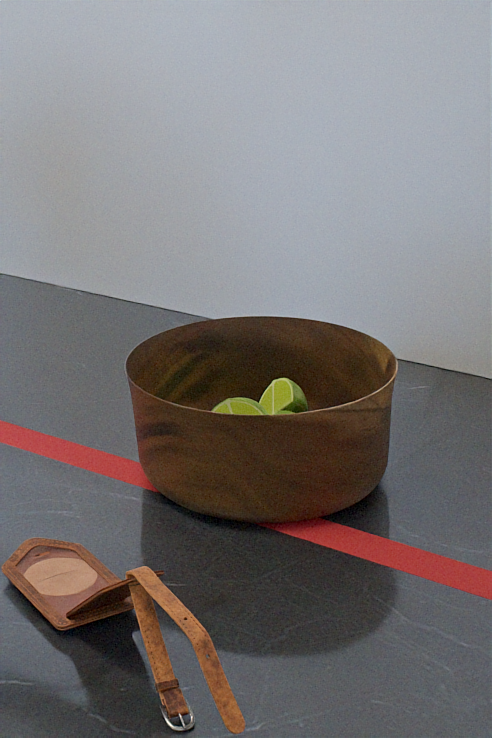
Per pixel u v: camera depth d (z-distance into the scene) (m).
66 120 1.533
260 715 0.841
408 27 1.243
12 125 1.589
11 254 1.642
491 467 1.117
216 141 1.409
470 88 1.220
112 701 0.863
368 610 0.938
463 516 1.047
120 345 1.417
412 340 1.319
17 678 0.892
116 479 1.140
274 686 0.866
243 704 0.852
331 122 1.317
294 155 1.353
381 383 1.114
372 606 0.942
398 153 1.280
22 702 0.868
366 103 1.288
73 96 1.518
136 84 1.457
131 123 1.475
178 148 1.442
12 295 1.585
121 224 1.519
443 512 1.054
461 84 1.224
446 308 1.288
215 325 1.194
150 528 1.060
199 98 1.409
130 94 1.466
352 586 0.966
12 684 0.886
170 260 1.487
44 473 1.159
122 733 0.833
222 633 0.923
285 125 1.351
